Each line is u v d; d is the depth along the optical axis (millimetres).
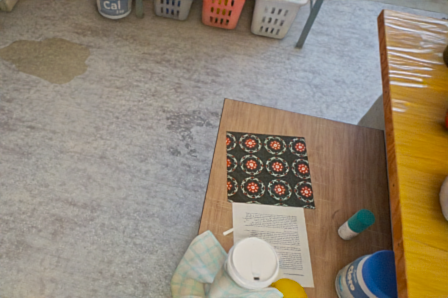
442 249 570
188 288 777
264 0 2023
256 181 911
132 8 2318
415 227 587
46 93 1961
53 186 1696
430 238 578
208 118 1918
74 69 2051
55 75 2024
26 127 1850
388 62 765
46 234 1584
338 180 922
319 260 821
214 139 1855
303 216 871
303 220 866
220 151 952
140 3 2191
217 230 847
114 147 1811
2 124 1854
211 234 836
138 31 2218
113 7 2189
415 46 791
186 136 1858
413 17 838
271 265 656
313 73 2099
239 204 880
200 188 1717
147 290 1485
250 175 919
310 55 2169
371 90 2052
